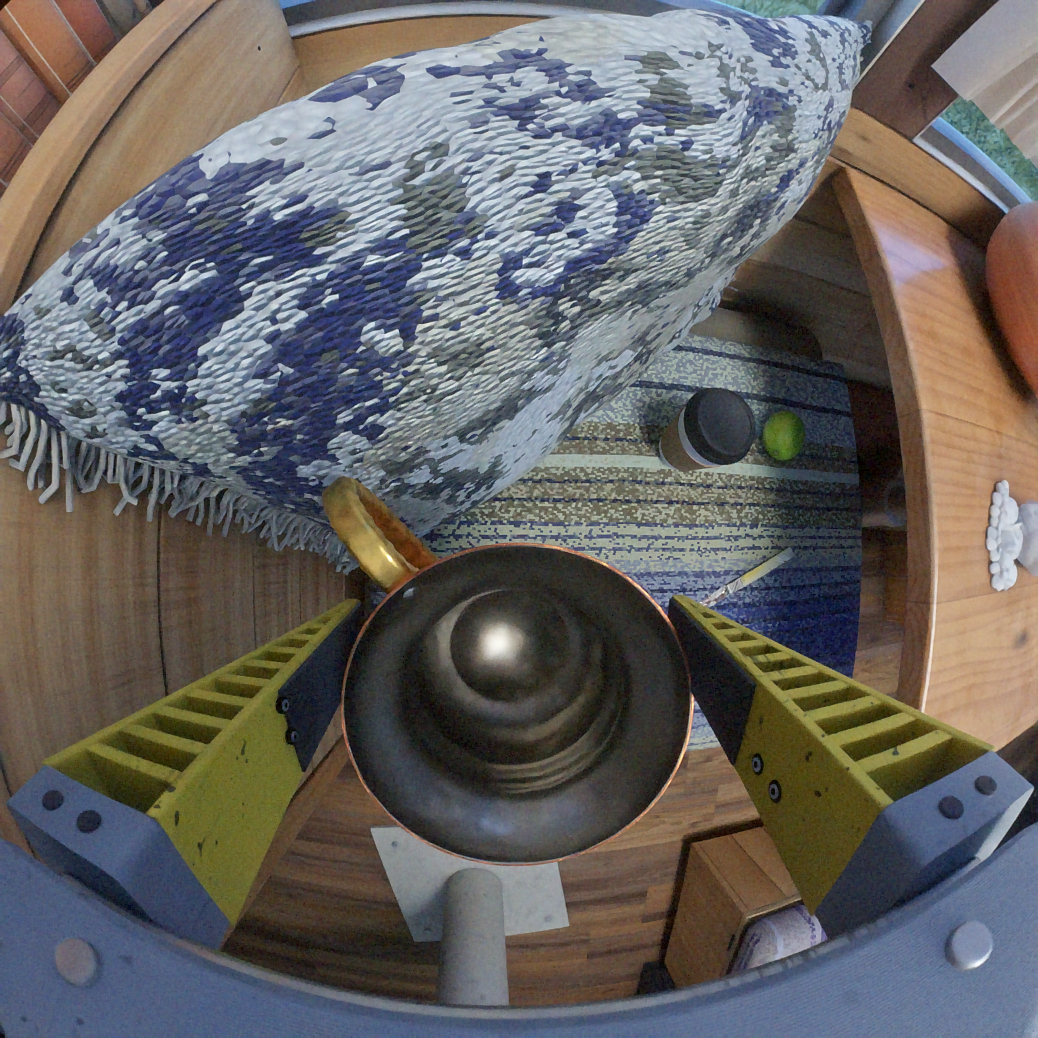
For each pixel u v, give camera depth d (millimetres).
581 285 159
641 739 128
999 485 225
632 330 240
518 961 867
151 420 97
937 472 223
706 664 106
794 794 62
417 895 855
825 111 131
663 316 256
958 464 226
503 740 196
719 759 942
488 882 827
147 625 144
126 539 134
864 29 103
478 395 182
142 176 99
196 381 97
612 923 894
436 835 113
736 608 443
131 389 86
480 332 149
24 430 73
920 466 233
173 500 155
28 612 80
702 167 128
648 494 442
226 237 75
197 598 185
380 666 123
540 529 433
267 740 72
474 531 428
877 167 232
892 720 59
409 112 80
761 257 418
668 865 916
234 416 115
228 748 59
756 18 99
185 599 174
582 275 154
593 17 92
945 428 227
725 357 465
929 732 54
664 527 441
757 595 446
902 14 75
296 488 176
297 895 839
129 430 95
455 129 89
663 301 218
